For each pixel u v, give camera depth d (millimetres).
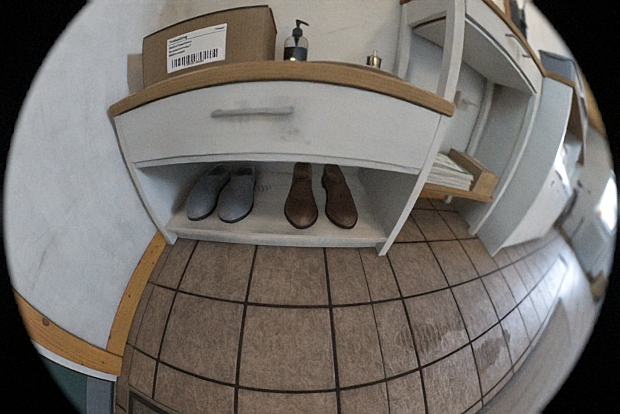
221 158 293
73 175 110
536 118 194
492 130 462
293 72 195
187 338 263
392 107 233
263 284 410
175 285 357
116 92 163
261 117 244
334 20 330
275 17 316
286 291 402
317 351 293
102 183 198
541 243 572
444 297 386
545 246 541
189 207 424
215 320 316
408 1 205
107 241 216
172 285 355
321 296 399
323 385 232
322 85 214
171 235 448
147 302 294
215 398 174
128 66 157
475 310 331
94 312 128
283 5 283
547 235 672
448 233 609
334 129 262
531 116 201
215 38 186
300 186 507
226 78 189
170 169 424
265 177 663
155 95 178
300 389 223
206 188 477
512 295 332
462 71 378
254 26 186
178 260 419
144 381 133
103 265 193
